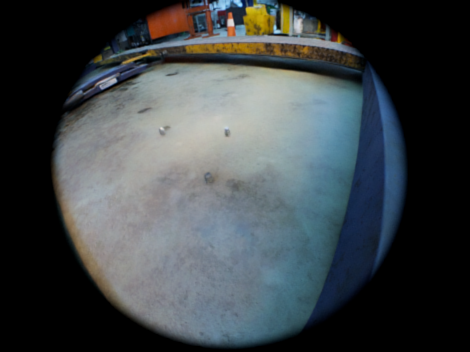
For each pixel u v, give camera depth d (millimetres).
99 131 713
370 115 389
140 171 483
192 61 1533
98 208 401
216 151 511
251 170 441
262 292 250
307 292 241
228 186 411
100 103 1022
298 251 289
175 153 525
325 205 347
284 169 431
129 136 637
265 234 319
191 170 464
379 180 202
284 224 329
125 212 386
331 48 804
